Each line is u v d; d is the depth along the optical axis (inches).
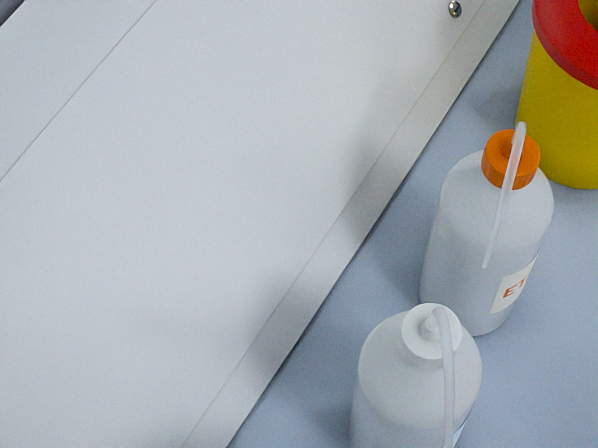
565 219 32.23
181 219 28.08
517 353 30.13
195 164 28.39
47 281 25.80
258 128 29.62
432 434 23.79
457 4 34.22
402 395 22.91
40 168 25.80
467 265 26.42
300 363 30.02
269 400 29.49
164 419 27.55
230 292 28.89
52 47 26.36
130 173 27.25
